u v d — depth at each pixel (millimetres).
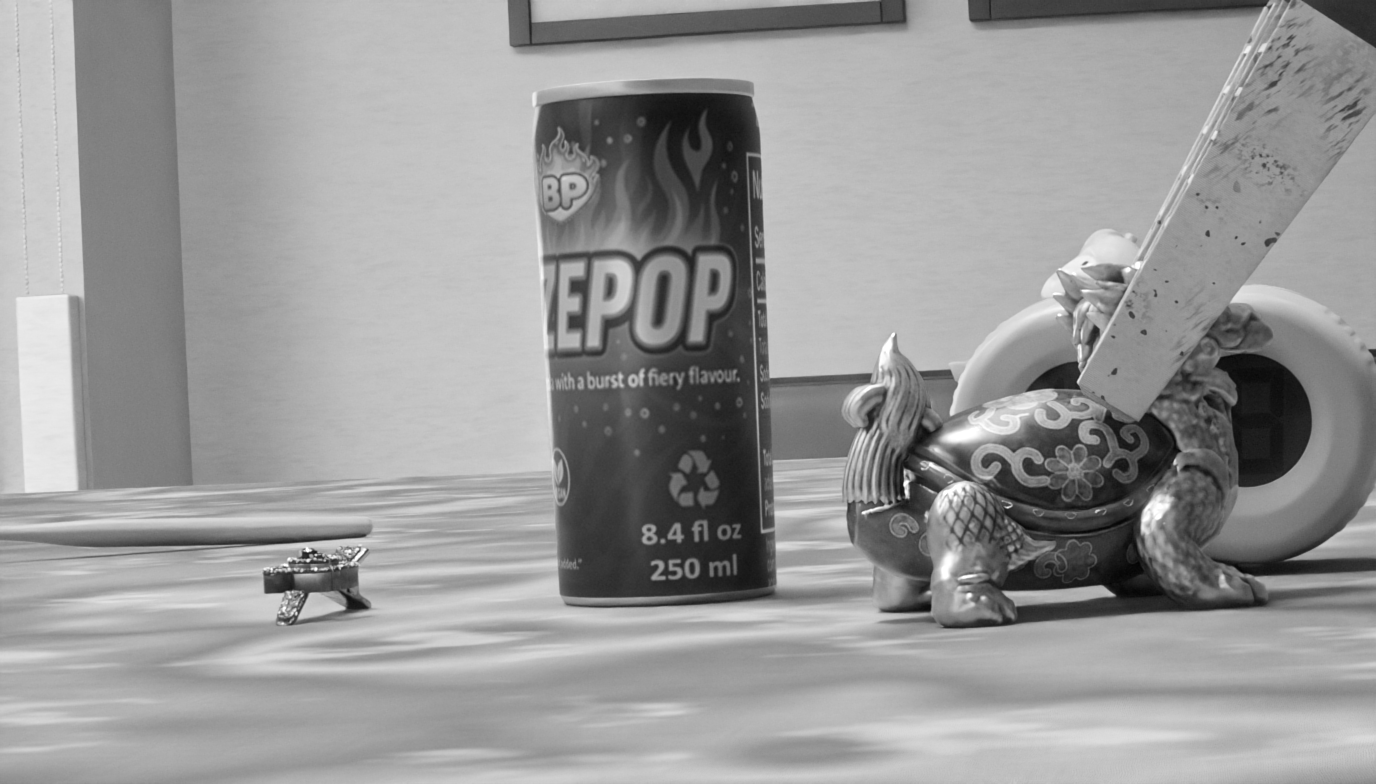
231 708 576
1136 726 482
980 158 4189
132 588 942
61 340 3911
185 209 4339
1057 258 4176
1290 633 618
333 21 4307
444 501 1492
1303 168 658
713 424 777
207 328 4337
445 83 4286
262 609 829
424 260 4294
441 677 619
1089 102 4168
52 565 1088
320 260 4314
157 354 4219
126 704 592
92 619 819
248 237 4327
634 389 775
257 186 4325
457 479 1799
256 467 4330
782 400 4145
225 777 474
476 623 750
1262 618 655
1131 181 4161
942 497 679
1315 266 4130
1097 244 1685
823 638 665
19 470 3961
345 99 4306
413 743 509
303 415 4320
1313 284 4130
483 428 4286
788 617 724
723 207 780
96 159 4011
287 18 4316
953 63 4192
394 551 1080
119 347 4069
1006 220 4185
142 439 4142
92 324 3971
